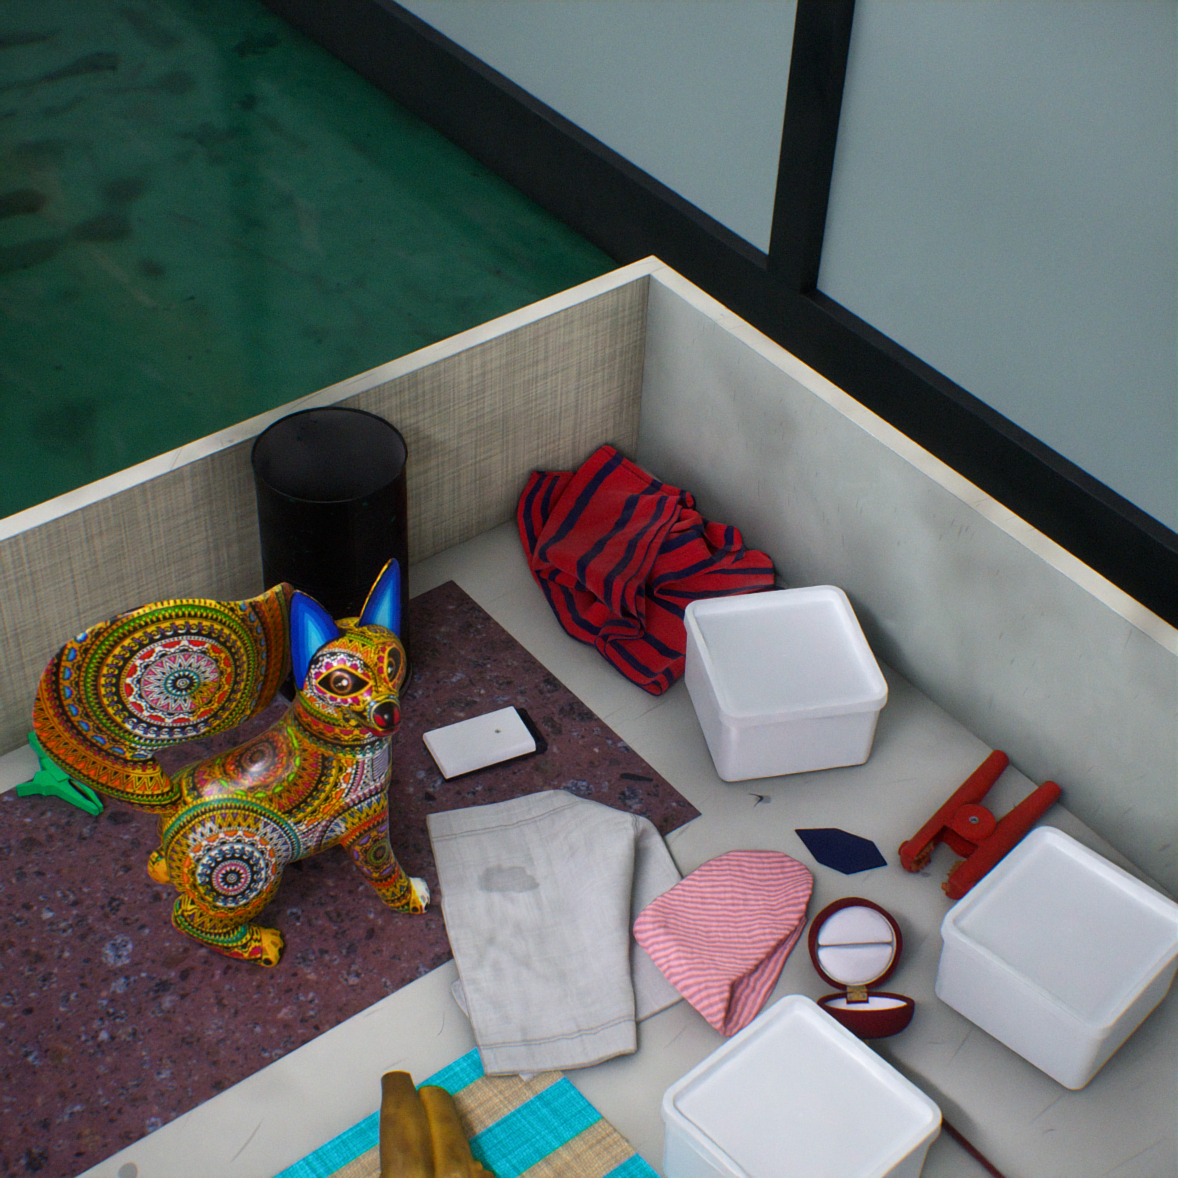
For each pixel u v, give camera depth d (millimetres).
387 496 1345
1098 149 2379
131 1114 1216
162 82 3572
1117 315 2457
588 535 1585
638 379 1631
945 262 2658
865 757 1435
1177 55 2238
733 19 2802
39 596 1364
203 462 1389
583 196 3208
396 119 3507
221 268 3157
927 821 1409
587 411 1613
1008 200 2525
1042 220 2493
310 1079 1239
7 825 1376
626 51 3021
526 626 1538
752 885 1353
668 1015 1283
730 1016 1279
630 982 1284
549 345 1542
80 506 1344
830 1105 1160
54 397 2905
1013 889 1282
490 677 1496
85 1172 1188
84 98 3522
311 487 1437
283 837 1255
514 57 3261
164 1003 1275
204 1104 1224
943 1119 1229
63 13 3745
